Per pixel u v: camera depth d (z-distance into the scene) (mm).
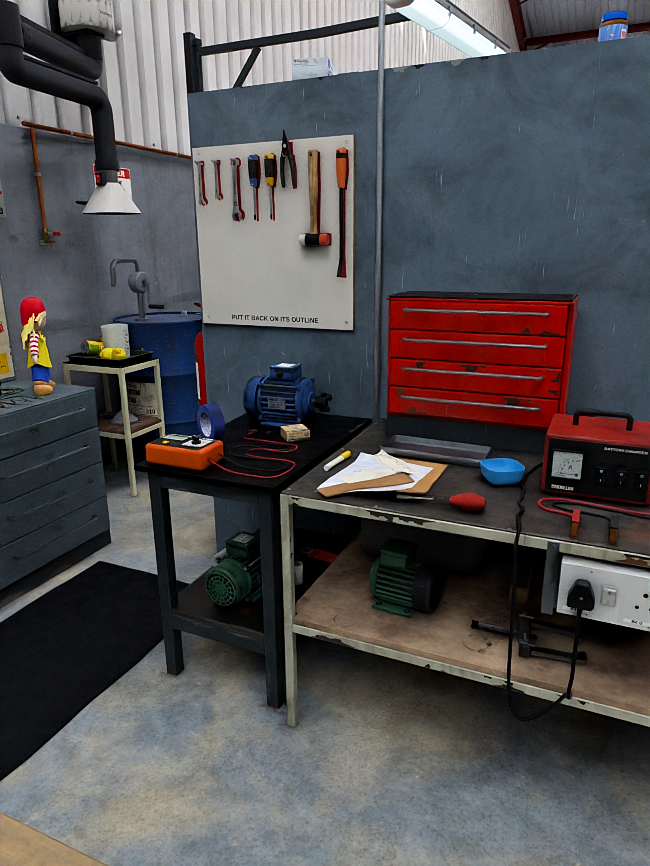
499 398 1810
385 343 2164
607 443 1438
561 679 1411
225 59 4572
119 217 3745
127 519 3092
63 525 2554
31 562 2427
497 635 1570
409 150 1963
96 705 1847
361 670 1985
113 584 2492
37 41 2716
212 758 1652
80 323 3560
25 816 1491
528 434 1823
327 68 2052
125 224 3796
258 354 2387
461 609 1683
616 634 1518
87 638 2152
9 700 1863
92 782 1583
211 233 2311
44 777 1599
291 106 2080
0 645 2120
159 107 4041
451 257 1996
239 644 1817
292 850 1400
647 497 1434
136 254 3911
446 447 1871
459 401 1825
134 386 3602
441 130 1909
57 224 3340
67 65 2976
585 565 1277
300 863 1370
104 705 1847
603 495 1471
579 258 1847
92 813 1496
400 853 1390
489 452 1773
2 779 1595
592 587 1277
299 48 5532
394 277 2090
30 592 2452
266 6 4984
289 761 1640
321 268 2170
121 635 2166
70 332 3501
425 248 2023
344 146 2026
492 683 1455
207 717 1795
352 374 2247
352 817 1478
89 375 3665
